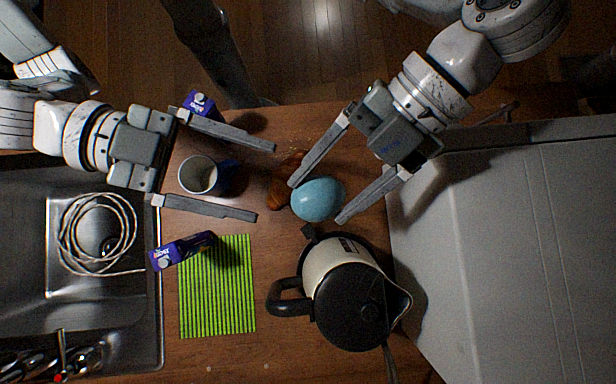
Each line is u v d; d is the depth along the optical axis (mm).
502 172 312
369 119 224
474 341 293
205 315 552
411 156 232
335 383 512
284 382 530
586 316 294
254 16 1611
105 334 548
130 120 242
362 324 339
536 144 319
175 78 1569
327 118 599
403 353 545
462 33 181
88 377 538
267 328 551
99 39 1597
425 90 192
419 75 190
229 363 544
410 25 1602
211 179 578
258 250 568
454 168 313
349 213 296
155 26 1605
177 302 557
